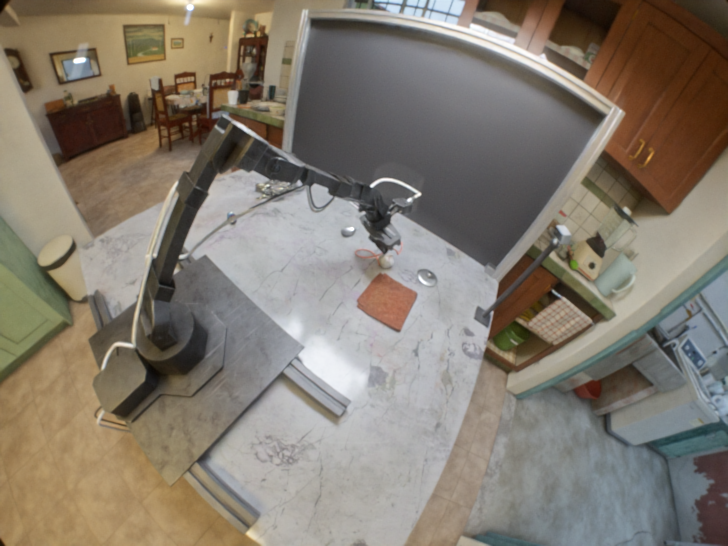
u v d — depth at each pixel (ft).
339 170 3.336
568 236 1.341
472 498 2.690
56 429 1.292
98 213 4.305
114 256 1.508
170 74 8.499
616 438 3.706
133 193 5.304
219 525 1.680
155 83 5.267
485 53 1.506
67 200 2.192
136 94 7.141
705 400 1.633
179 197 0.728
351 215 2.889
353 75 2.327
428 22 1.467
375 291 2.085
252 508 0.792
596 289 2.646
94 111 5.405
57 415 1.418
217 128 0.665
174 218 0.728
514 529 2.235
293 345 1.452
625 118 1.574
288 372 1.340
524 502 2.617
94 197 4.630
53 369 1.757
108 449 1.630
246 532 0.646
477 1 1.682
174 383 1.005
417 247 2.798
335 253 2.352
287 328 1.677
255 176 3.011
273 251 2.149
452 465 3.099
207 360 1.174
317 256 2.258
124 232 1.720
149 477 1.707
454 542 2.111
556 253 2.898
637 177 1.857
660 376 2.510
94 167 5.661
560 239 1.393
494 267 2.801
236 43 8.668
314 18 1.923
